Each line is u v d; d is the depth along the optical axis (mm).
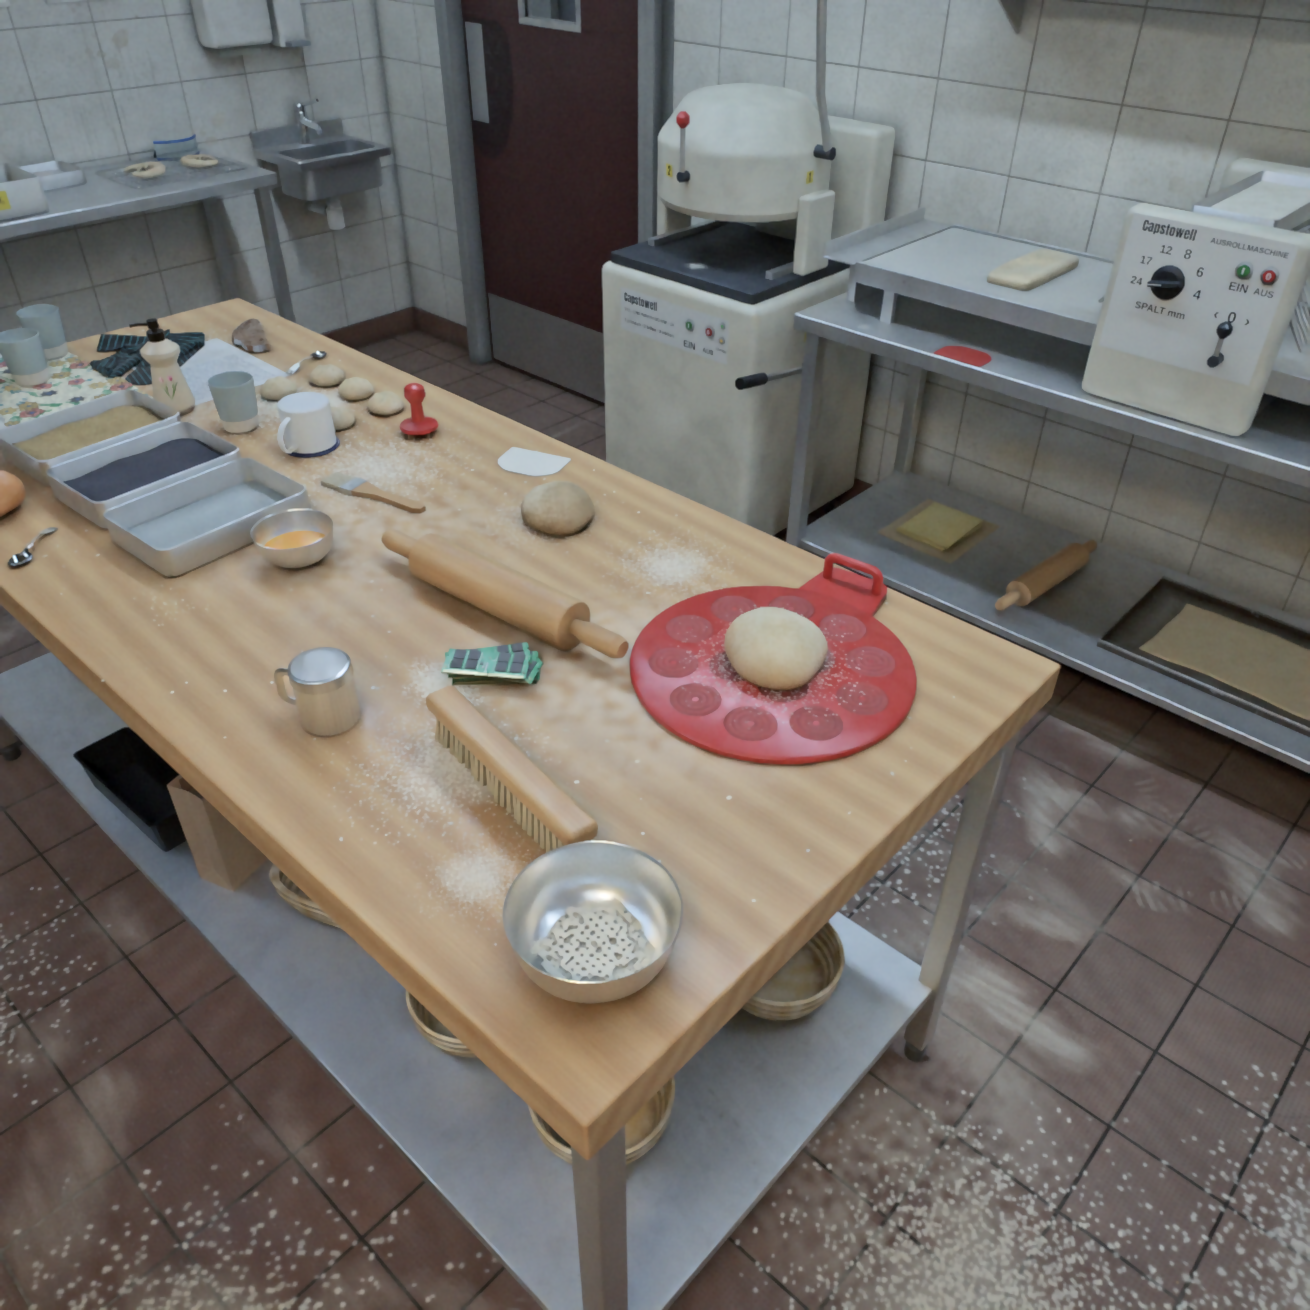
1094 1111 1895
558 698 1376
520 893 1046
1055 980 2114
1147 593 2798
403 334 4868
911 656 1457
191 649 1450
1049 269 2472
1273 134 2367
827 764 1282
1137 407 2210
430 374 4500
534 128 3846
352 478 1828
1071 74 2591
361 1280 1657
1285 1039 2015
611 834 1187
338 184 4037
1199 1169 1813
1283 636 2673
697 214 2810
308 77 4085
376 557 1643
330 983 1829
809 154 2734
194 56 3759
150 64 3667
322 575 1601
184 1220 1726
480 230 4301
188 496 1746
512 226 4154
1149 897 2286
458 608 1536
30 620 1534
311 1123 1859
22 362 2090
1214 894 2294
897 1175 1799
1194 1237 1724
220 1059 1955
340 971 1849
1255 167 2332
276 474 1759
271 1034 1997
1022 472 3152
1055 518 3145
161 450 1866
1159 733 2714
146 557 1598
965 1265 1685
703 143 2710
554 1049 974
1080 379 2336
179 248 3996
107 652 1442
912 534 3027
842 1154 1827
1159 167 2550
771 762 1277
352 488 1797
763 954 1062
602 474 1869
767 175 2714
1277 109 2342
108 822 2123
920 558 2954
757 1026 1772
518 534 1703
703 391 3003
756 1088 1683
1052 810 2490
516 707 1360
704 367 2961
